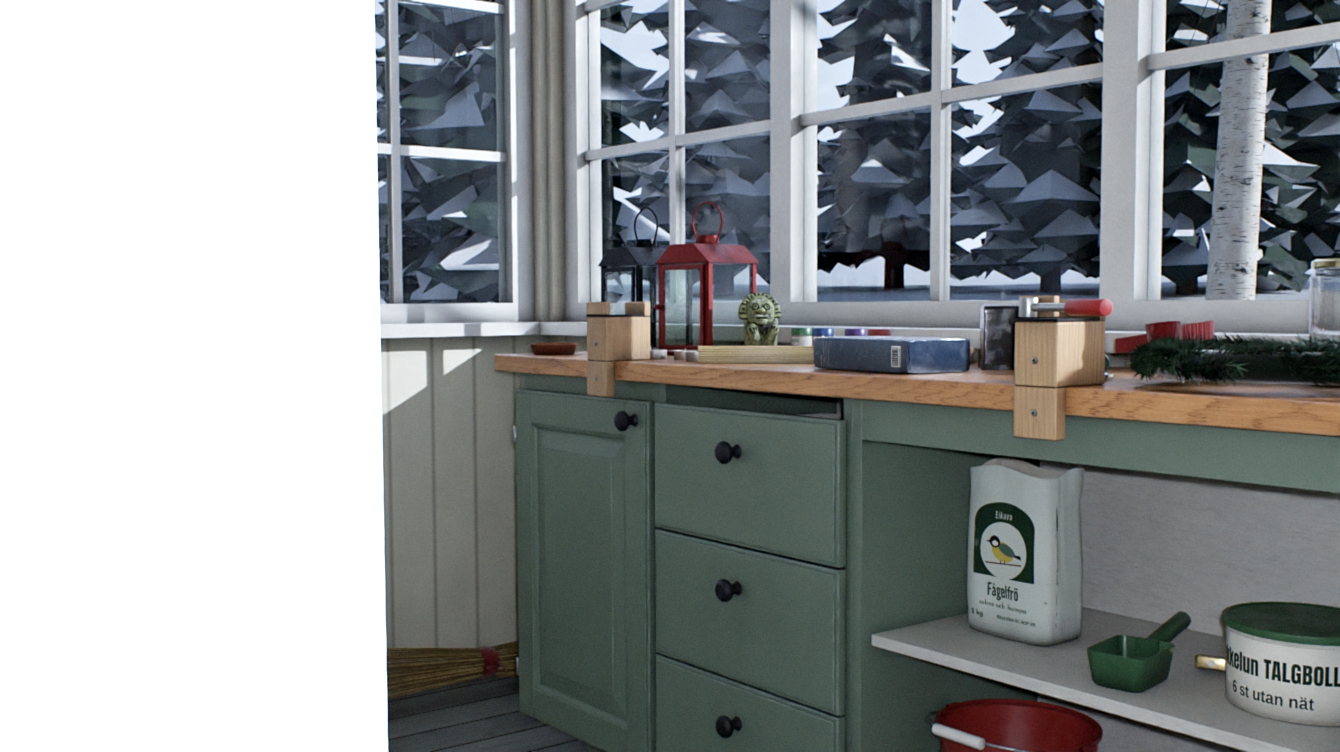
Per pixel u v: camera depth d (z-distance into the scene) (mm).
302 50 285
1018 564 1777
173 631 274
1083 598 1997
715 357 2108
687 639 2112
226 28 275
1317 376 1324
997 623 1811
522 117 3208
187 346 273
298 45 284
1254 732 1413
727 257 2398
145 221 267
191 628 276
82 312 260
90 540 263
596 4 3119
